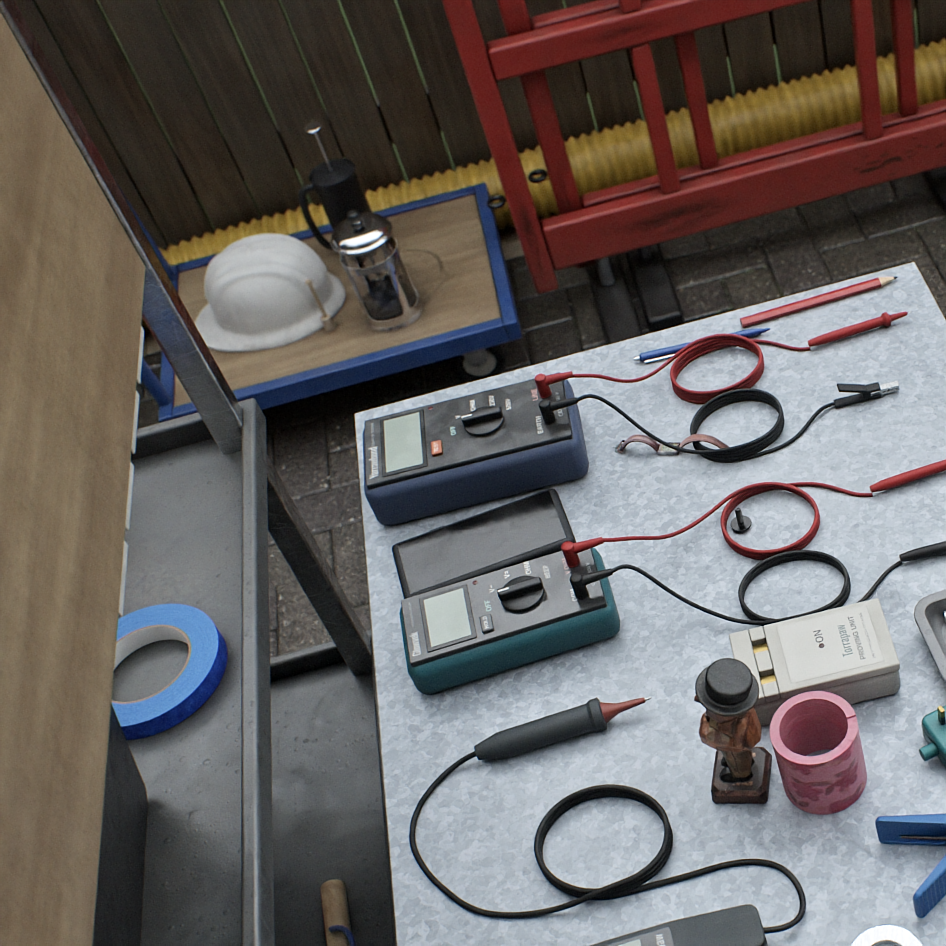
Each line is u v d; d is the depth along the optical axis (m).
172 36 2.712
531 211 2.646
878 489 1.285
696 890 1.056
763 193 2.747
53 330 0.962
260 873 1.018
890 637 1.132
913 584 1.219
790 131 2.997
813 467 1.326
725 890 1.053
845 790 1.067
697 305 2.795
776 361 1.430
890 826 1.042
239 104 2.837
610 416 1.409
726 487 1.324
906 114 2.759
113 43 2.695
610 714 1.151
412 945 1.057
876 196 2.951
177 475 1.345
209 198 2.959
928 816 1.032
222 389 1.308
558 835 1.102
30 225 0.973
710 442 1.341
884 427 1.348
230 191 2.960
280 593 2.438
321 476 2.615
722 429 1.375
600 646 1.220
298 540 1.454
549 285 2.770
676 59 3.001
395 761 1.169
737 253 2.889
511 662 1.201
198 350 1.271
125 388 1.068
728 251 2.897
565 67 2.952
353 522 2.530
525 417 1.339
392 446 1.335
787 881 1.051
